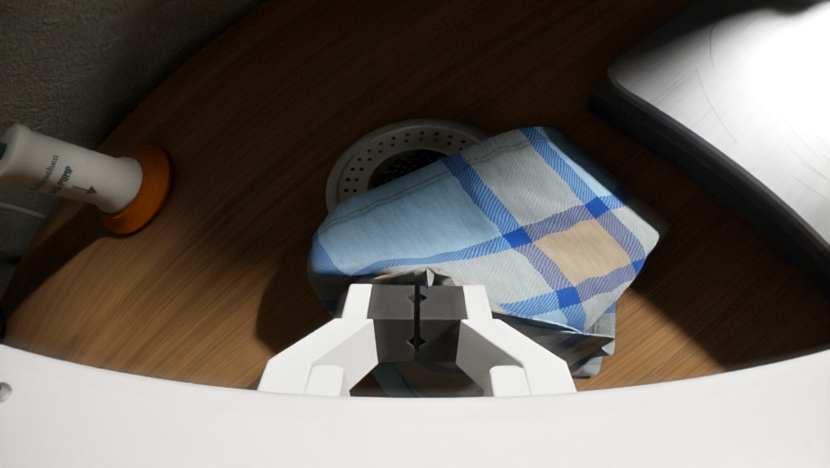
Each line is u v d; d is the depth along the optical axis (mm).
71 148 200
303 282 224
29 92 229
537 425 53
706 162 154
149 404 52
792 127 133
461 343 93
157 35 279
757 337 162
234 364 226
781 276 164
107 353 256
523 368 74
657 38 155
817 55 131
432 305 95
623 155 195
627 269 160
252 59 268
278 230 233
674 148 163
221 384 226
